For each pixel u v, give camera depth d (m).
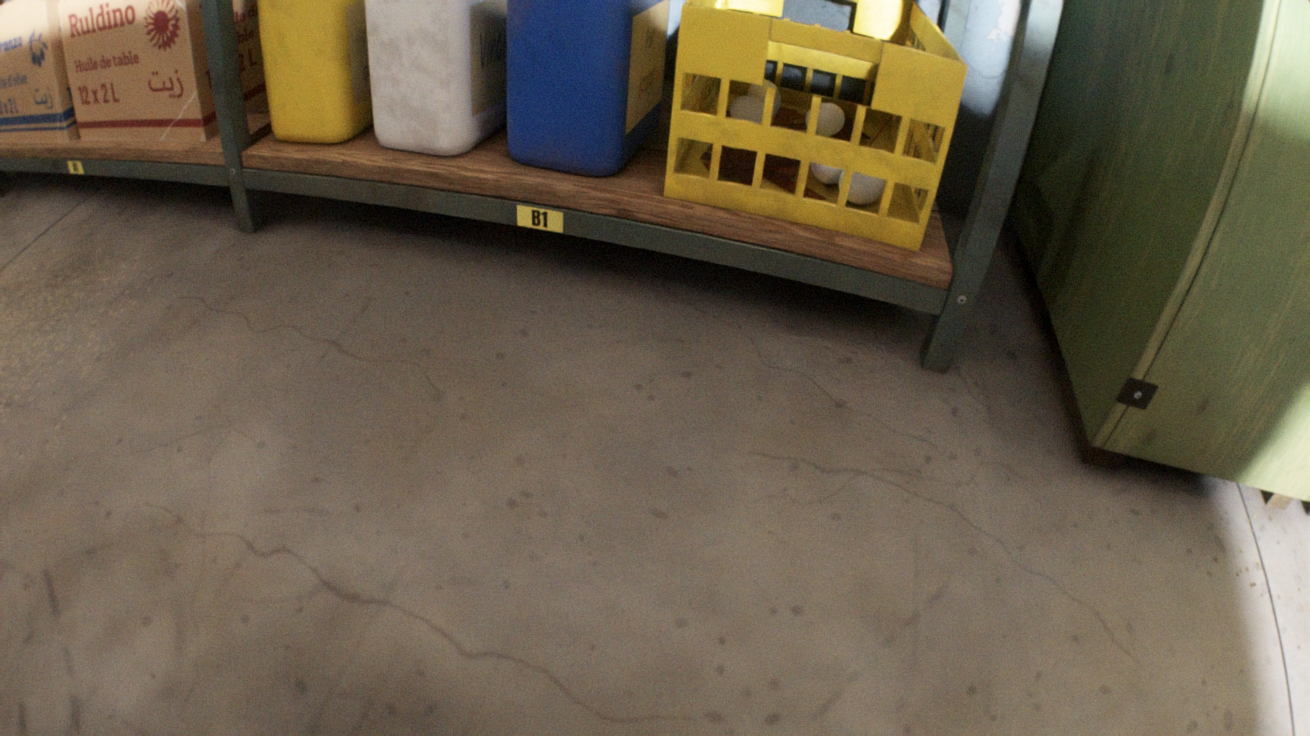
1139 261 0.516
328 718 0.398
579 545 0.526
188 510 0.510
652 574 0.510
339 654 0.436
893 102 0.568
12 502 0.476
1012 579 0.507
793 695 0.437
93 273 0.770
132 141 0.831
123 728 0.352
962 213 0.993
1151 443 0.545
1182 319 0.460
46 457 0.526
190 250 0.813
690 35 0.580
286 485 0.544
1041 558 0.522
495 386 0.651
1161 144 0.474
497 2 0.690
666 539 0.534
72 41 0.734
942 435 0.634
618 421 0.627
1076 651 0.449
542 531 0.533
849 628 0.477
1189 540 0.528
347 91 0.738
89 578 0.440
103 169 0.847
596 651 0.459
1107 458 0.597
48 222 0.889
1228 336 0.449
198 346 0.668
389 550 0.508
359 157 0.747
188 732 0.366
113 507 0.498
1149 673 0.422
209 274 0.771
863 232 0.660
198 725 0.372
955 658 0.454
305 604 0.462
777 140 0.624
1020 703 0.420
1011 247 0.941
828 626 0.479
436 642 0.453
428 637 0.456
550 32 0.622
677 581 0.506
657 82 0.761
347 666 0.430
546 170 0.728
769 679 0.446
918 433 0.634
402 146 0.749
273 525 0.512
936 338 0.679
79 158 0.853
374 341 0.690
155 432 0.571
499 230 0.862
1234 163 0.362
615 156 0.704
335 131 0.759
